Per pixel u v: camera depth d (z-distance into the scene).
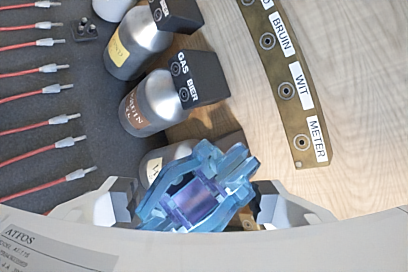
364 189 0.226
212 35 0.333
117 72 0.411
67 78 0.350
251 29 0.239
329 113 0.241
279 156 0.310
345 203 0.249
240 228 0.397
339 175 0.249
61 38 0.346
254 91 0.310
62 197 0.304
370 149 0.212
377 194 0.213
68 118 0.333
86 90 0.378
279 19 0.210
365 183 0.224
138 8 0.316
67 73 0.351
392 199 0.198
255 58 0.293
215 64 0.324
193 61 0.284
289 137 0.245
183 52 0.275
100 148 0.379
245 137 0.341
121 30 0.327
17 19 0.270
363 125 0.212
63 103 0.338
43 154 0.294
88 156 0.358
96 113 0.387
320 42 0.222
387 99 0.184
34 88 0.297
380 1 0.153
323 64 0.229
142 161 0.427
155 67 0.465
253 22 0.234
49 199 0.285
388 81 0.178
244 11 0.237
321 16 0.210
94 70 0.398
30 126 0.279
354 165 0.231
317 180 0.274
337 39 0.207
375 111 0.198
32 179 0.271
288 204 0.079
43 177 0.286
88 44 0.394
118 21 0.452
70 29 0.363
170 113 0.332
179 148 0.342
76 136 0.347
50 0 0.327
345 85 0.217
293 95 0.227
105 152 0.386
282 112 0.243
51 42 0.318
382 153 0.201
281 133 0.298
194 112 0.414
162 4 0.276
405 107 0.169
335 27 0.203
